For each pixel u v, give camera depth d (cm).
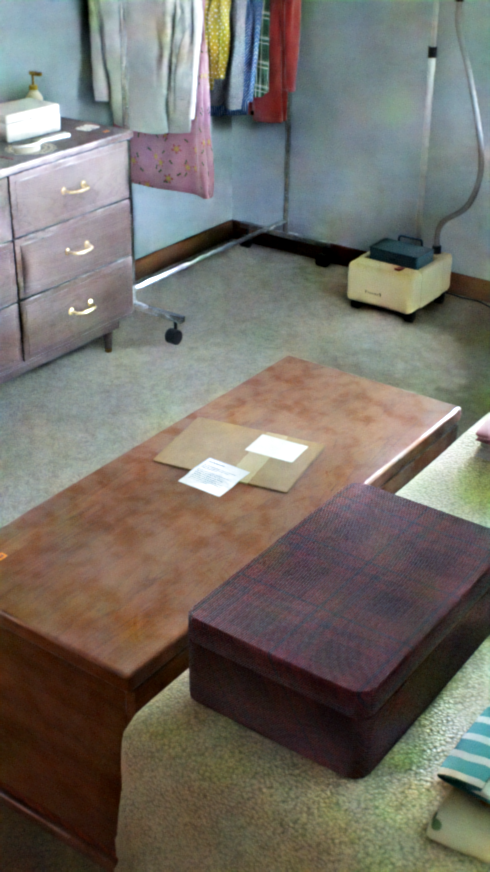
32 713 201.5
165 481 229.6
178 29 380.6
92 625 189.2
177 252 493.0
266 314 445.8
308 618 160.4
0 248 345.3
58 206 360.1
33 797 213.0
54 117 372.5
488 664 174.7
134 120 403.2
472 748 153.0
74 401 379.7
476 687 170.0
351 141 469.0
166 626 189.2
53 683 193.8
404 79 444.6
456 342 424.6
